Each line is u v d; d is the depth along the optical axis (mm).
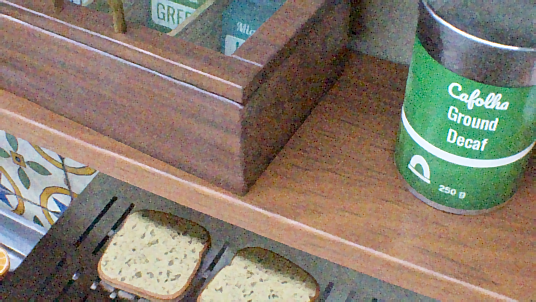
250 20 541
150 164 527
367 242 476
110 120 530
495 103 419
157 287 726
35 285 737
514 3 418
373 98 585
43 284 786
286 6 502
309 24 496
